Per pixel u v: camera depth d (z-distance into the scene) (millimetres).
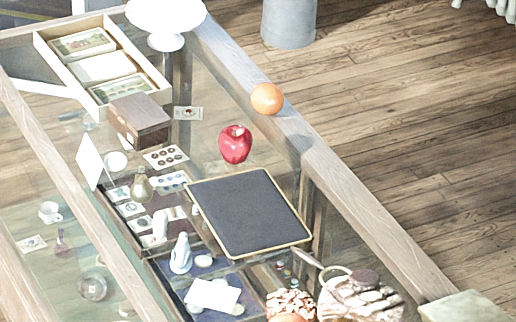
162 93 3256
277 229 2923
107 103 3233
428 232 4396
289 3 5069
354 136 4778
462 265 4281
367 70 5105
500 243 4374
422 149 4741
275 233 2913
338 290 2664
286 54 5160
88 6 4656
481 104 4973
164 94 3261
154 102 3179
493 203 4530
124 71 3343
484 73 5132
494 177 4640
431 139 4789
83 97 3240
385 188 4561
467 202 4527
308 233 2924
